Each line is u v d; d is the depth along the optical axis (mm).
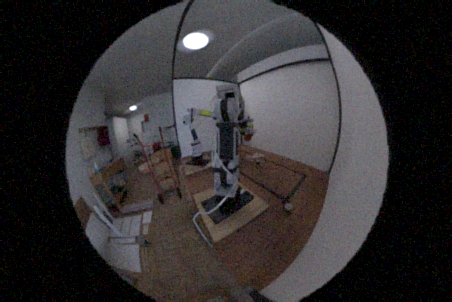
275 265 117
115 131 1798
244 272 117
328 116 373
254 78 822
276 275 84
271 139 916
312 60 247
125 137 2579
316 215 223
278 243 184
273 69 584
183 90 774
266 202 364
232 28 412
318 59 198
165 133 2834
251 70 1188
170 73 1329
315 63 250
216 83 921
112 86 553
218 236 228
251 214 302
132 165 2571
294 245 157
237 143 314
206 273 352
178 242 621
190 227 823
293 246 155
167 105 2559
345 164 152
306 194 348
